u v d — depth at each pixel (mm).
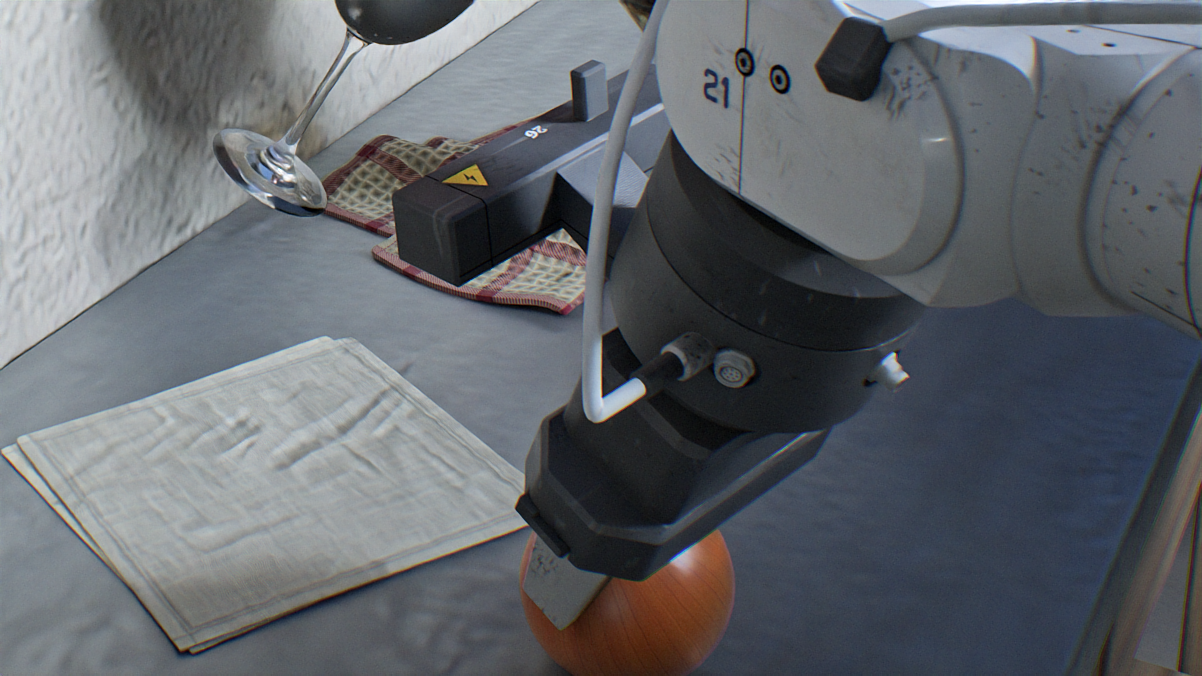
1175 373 904
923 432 870
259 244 1087
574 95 673
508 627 759
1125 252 436
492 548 808
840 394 581
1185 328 434
